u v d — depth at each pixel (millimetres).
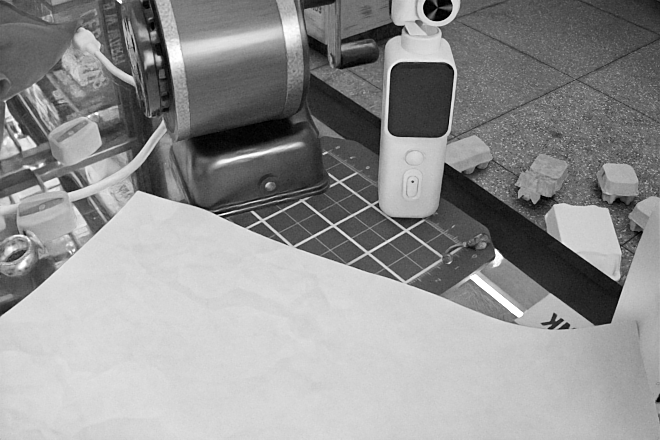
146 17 311
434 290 306
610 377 236
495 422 250
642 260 220
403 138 314
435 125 306
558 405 252
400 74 295
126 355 292
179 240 347
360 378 272
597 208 1570
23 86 499
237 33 301
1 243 347
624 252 1585
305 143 355
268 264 329
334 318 298
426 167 323
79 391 282
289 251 335
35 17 596
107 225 363
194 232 349
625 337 226
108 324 307
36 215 357
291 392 269
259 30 303
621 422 228
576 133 2003
